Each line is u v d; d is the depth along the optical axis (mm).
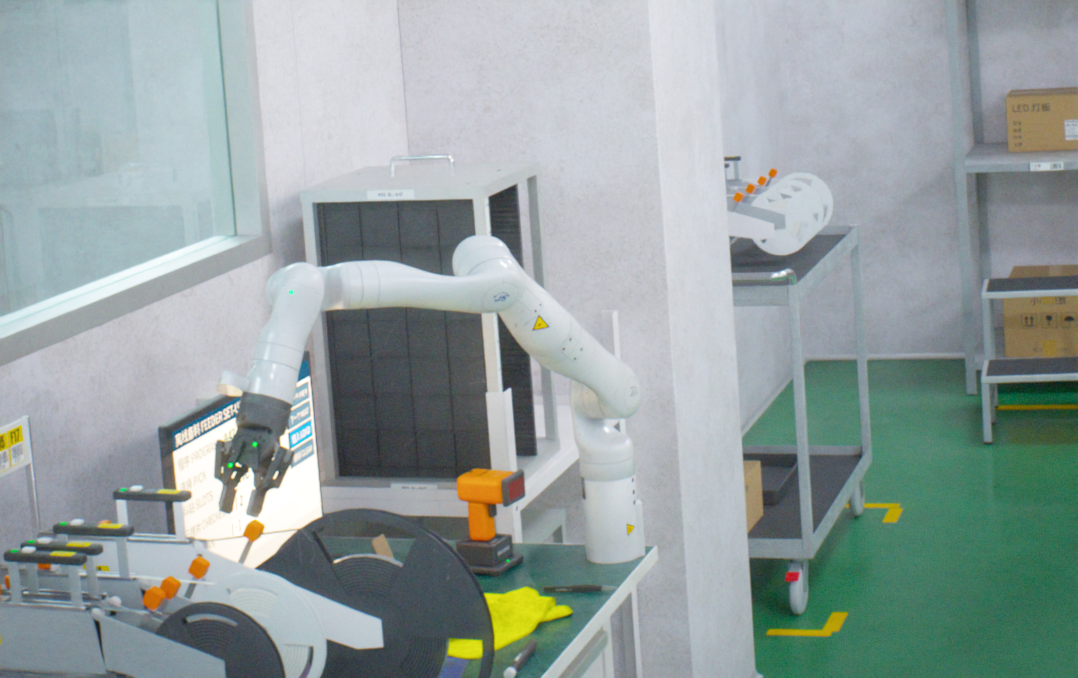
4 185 6453
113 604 2633
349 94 4359
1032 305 7591
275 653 2539
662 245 4483
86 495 3302
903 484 6572
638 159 4486
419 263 3923
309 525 2811
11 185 6445
